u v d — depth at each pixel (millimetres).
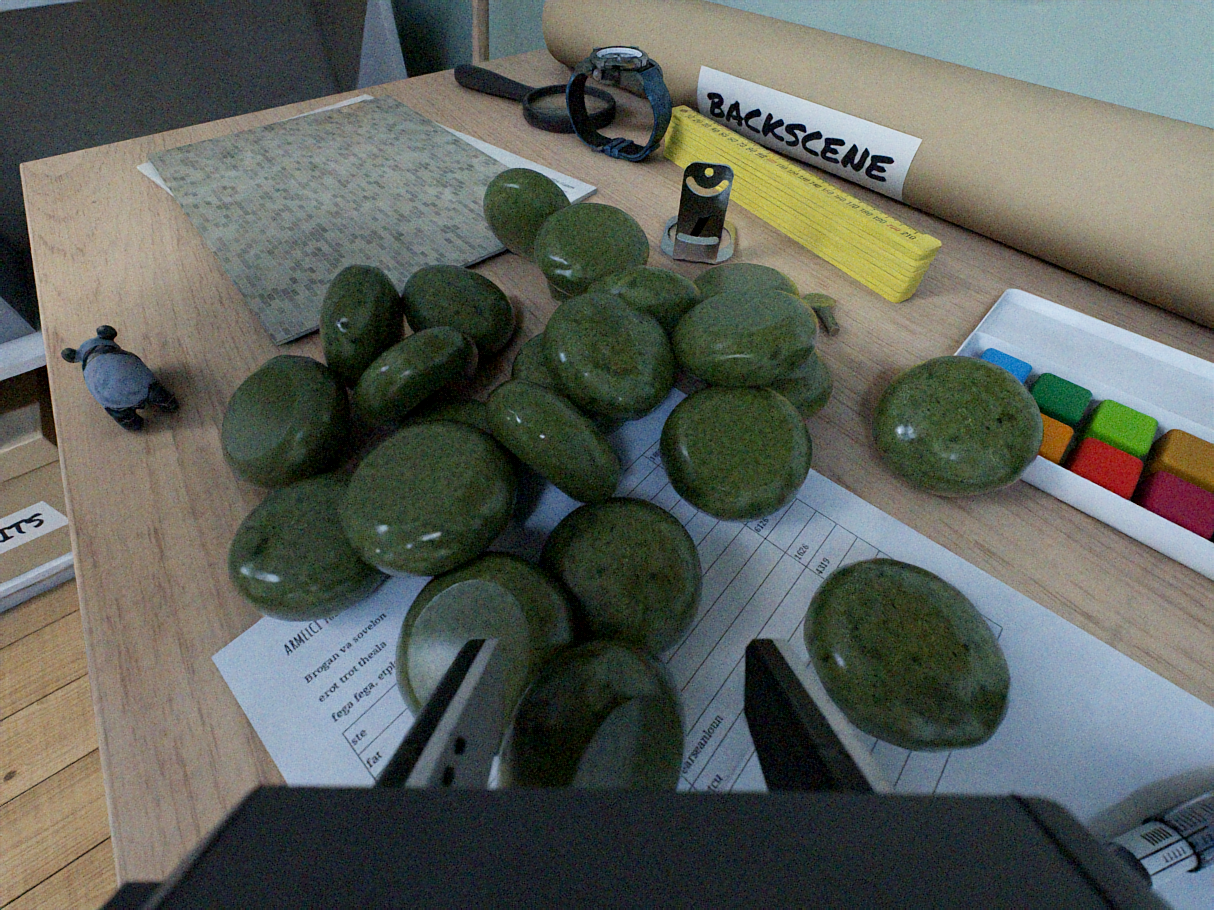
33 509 920
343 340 218
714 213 302
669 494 220
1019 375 246
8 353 781
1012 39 368
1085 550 204
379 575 182
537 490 221
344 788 61
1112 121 277
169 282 319
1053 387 241
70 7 818
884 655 153
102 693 172
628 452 234
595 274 252
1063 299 306
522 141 450
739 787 154
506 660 146
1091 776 156
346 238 338
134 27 871
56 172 415
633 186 397
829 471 228
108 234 355
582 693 123
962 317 295
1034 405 200
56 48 835
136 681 174
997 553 203
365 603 190
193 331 290
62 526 970
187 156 417
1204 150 256
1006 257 334
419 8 1007
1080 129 281
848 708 155
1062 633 183
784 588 193
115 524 212
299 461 204
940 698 146
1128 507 200
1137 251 275
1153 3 312
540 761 116
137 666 177
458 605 155
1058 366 248
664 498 218
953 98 315
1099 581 196
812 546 204
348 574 174
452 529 154
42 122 875
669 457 206
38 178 408
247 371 269
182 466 231
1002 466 198
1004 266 328
